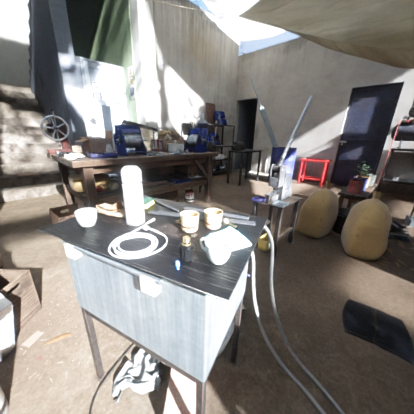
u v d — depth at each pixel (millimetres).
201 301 469
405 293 1520
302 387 920
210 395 899
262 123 5969
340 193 2602
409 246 2198
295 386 937
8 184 3570
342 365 1028
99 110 4234
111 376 963
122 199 2400
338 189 4649
